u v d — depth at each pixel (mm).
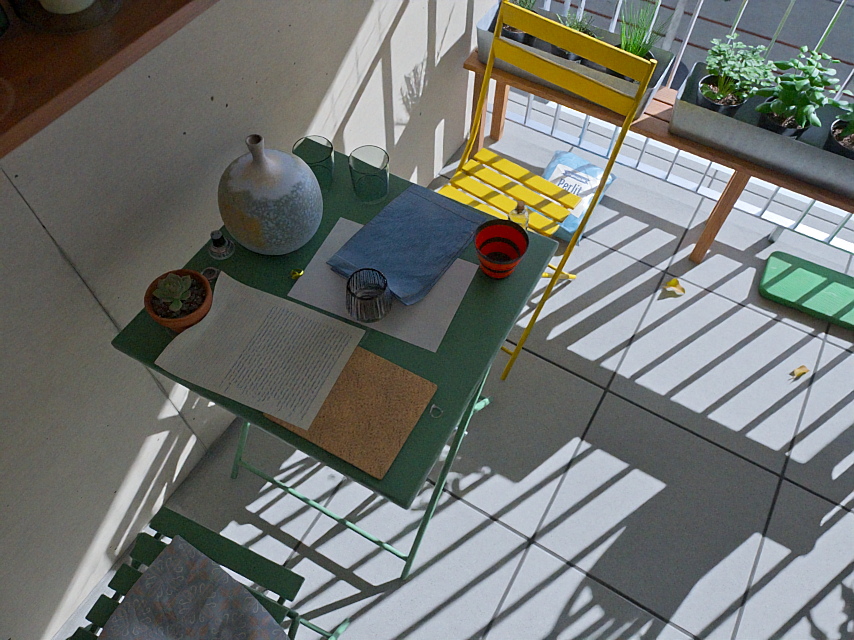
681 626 1555
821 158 1693
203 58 1138
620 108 1501
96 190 1063
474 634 1540
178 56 1088
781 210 2285
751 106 1875
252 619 1120
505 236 1220
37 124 681
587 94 1530
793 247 2195
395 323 1167
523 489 1731
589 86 1512
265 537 1656
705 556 1643
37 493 1262
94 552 1521
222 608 1140
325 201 1326
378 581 1601
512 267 1181
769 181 1797
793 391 1900
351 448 1033
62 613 1519
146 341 1141
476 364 1123
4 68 709
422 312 1180
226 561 1187
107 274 1165
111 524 1530
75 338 1167
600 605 1578
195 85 1149
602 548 1651
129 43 737
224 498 1709
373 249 1252
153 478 1600
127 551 1634
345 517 1685
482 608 1571
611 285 2100
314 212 1160
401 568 1618
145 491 1595
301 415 1063
